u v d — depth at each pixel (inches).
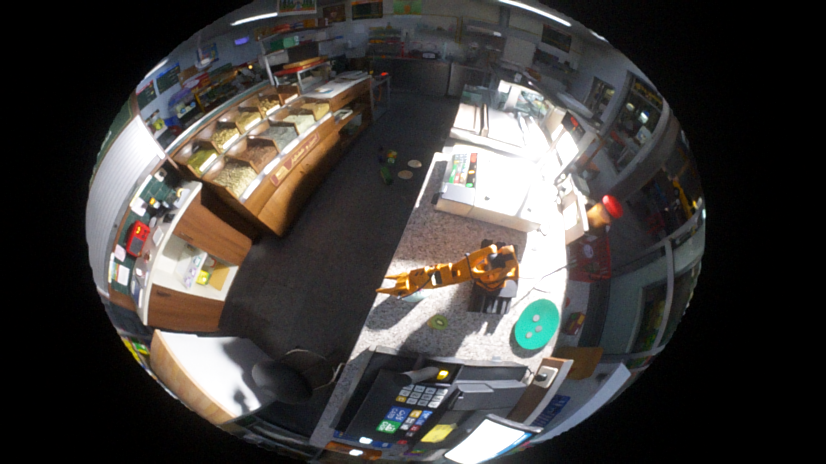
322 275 58.39
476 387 11.59
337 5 47.81
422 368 12.96
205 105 70.91
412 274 19.01
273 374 22.96
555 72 74.71
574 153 25.08
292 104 50.84
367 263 60.68
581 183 37.06
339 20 68.89
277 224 56.51
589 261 31.39
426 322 21.16
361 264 60.57
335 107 59.59
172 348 13.48
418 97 121.36
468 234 27.05
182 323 27.82
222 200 43.81
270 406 29.06
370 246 63.51
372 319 21.35
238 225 51.21
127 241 17.88
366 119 94.28
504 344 18.94
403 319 21.39
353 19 68.50
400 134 93.38
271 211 52.03
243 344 39.10
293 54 47.51
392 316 21.58
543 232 27.16
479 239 26.66
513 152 35.38
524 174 28.15
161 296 22.89
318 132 57.97
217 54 48.29
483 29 54.58
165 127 49.48
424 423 9.08
